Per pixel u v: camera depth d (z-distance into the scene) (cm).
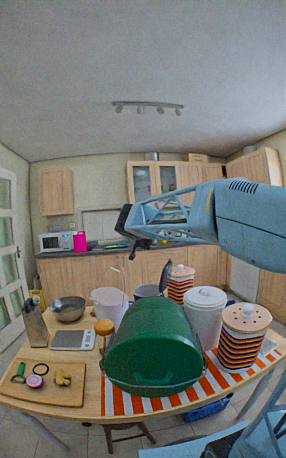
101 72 90.4
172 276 93.9
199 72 89.1
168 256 230.3
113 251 216.4
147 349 35.2
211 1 23.5
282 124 135.4
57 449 32.2
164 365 34.9
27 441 31.0
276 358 37.2
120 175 272.1
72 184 262.9
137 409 32.0
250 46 46.7
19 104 102.9
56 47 55.7
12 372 38.2
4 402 23.8
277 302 139.1
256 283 176.2
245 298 205.0
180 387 34.7
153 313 47.4
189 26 44.9
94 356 58.0
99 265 218.9
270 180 168.3
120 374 36.5
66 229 265.5
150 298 59.0
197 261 237.5
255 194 12.5
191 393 35.8
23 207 233.0
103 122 168.2
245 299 204.8
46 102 113.2
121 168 271.5
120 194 274.1
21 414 26.4
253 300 178.9
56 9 26.8
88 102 127.4
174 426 55.7
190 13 34.5
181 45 63.1
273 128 152.4
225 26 37.7
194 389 37.3
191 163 253.2
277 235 10.9
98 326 58.8
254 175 196.7
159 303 54.3
